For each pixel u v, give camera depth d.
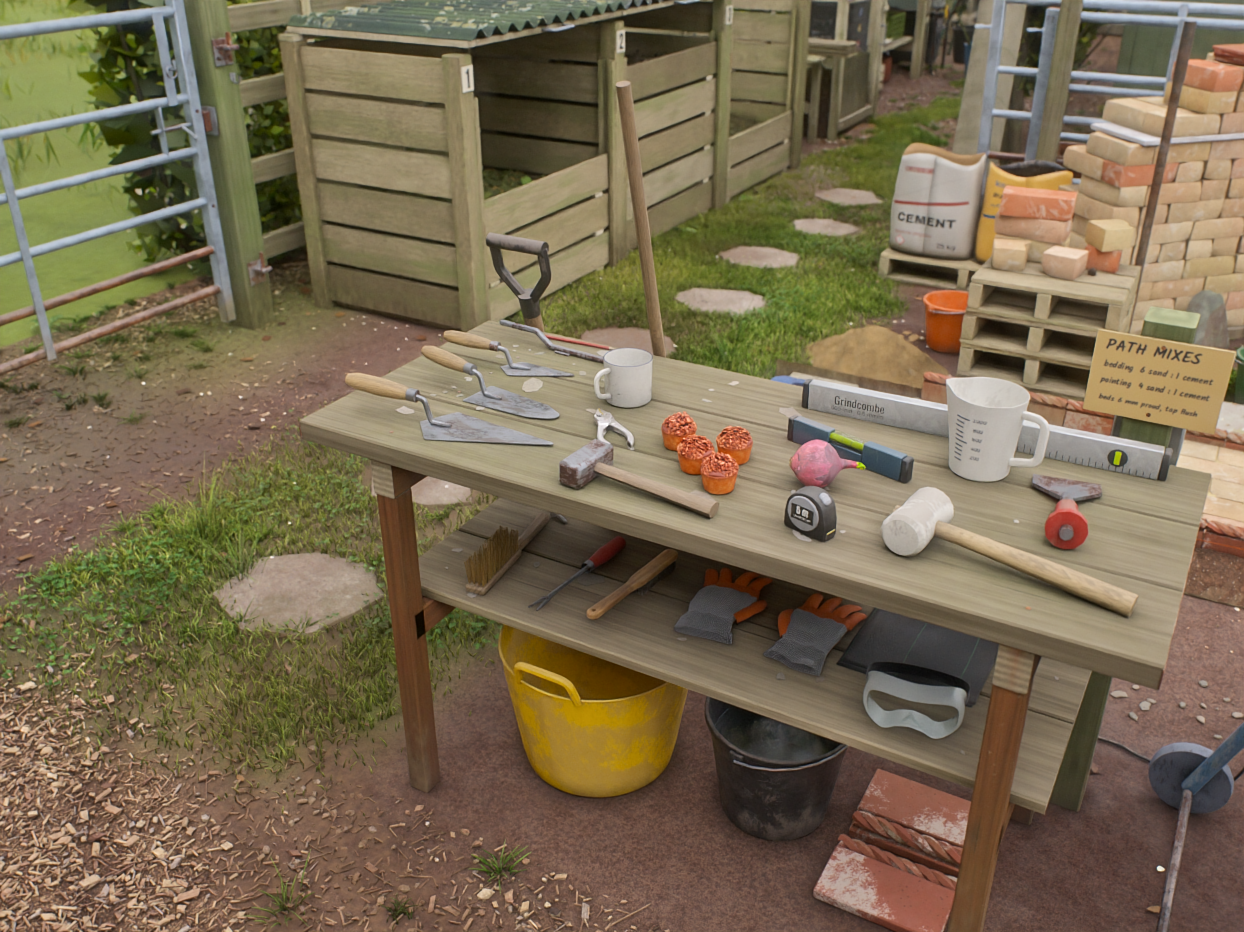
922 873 2.063
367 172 4.383
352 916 2.020
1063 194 3.792
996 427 1.737
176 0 3.948
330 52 4.238
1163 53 5.343
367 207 4.455
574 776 2.239
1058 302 3.823
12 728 2.471
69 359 4.299
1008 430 1.743
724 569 2.163
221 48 4.079
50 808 2.261
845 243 5.535
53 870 2.122
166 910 2.040
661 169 5.477
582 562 2.215
